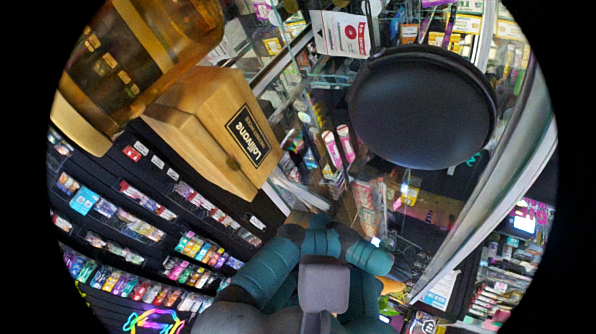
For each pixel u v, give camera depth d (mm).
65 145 921
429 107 94
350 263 222
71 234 1138
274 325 120
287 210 568
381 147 132
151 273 1672
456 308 780
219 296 140
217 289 2360
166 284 1628
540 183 919
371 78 105
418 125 104
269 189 490
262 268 163
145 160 1461
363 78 114
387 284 559
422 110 97
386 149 131
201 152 190
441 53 86
